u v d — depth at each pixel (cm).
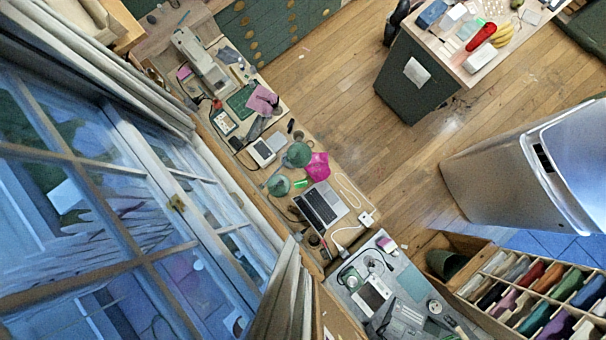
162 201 65.8
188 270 204.4
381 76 198.9
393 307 112.5
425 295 116.6
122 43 71.7
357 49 237.0
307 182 141.0
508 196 152.1
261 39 193.1
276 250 112.4
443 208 212.4
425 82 163.2
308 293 75.2
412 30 141.7
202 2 142.5
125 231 44.3
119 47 71.5
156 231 180.6
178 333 40.6
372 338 99.9
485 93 229.5
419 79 159.0
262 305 44.0
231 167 124.8
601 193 117.2
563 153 120.4
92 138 222.4
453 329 114.3
